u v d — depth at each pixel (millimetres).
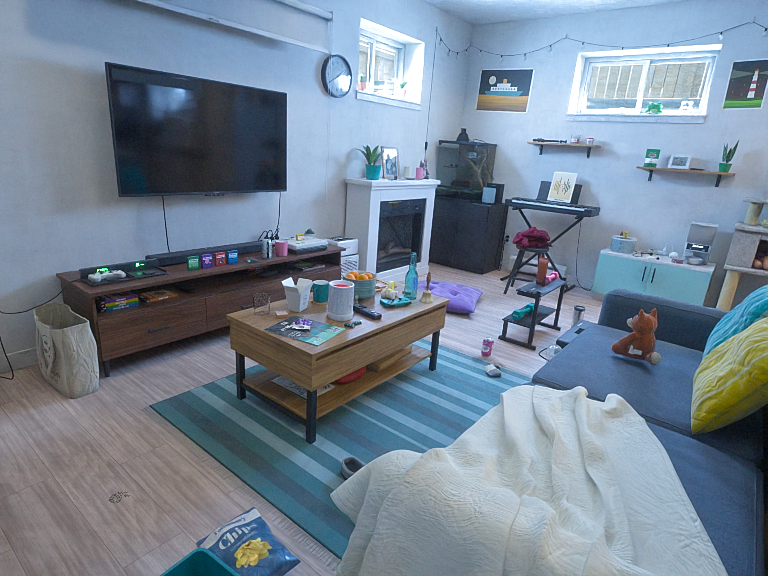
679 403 1592
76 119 2282
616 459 1238
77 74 2241
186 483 1649
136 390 2216
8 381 2215
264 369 2493
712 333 1907
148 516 1496
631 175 4150
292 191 3457
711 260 3901
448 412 2206
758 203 3486
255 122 2921
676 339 2179
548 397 1531
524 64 4544
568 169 4478
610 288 4064
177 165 2598
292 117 3295
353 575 971
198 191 2734
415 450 1910
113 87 2259
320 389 2115
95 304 2172
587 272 4555
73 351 2040
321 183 3668
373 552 887
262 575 1257
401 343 2241
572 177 4372
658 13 3798
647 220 4141
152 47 2472
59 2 2122
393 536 879
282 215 3438
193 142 2639
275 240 3350
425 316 2362
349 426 2041
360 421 2084
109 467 1700
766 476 1798
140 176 2457
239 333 2048
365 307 2217
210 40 2706
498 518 786
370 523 931
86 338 2074
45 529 1421
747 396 1316
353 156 3878
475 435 1322
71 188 2337
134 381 2294
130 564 1326
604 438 1334
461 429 2078
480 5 4133
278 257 3001
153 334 2414
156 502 1555
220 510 1540
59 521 1453
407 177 4120
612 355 1950
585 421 1347
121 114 2315
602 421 1391
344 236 3898
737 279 3445
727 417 1363
